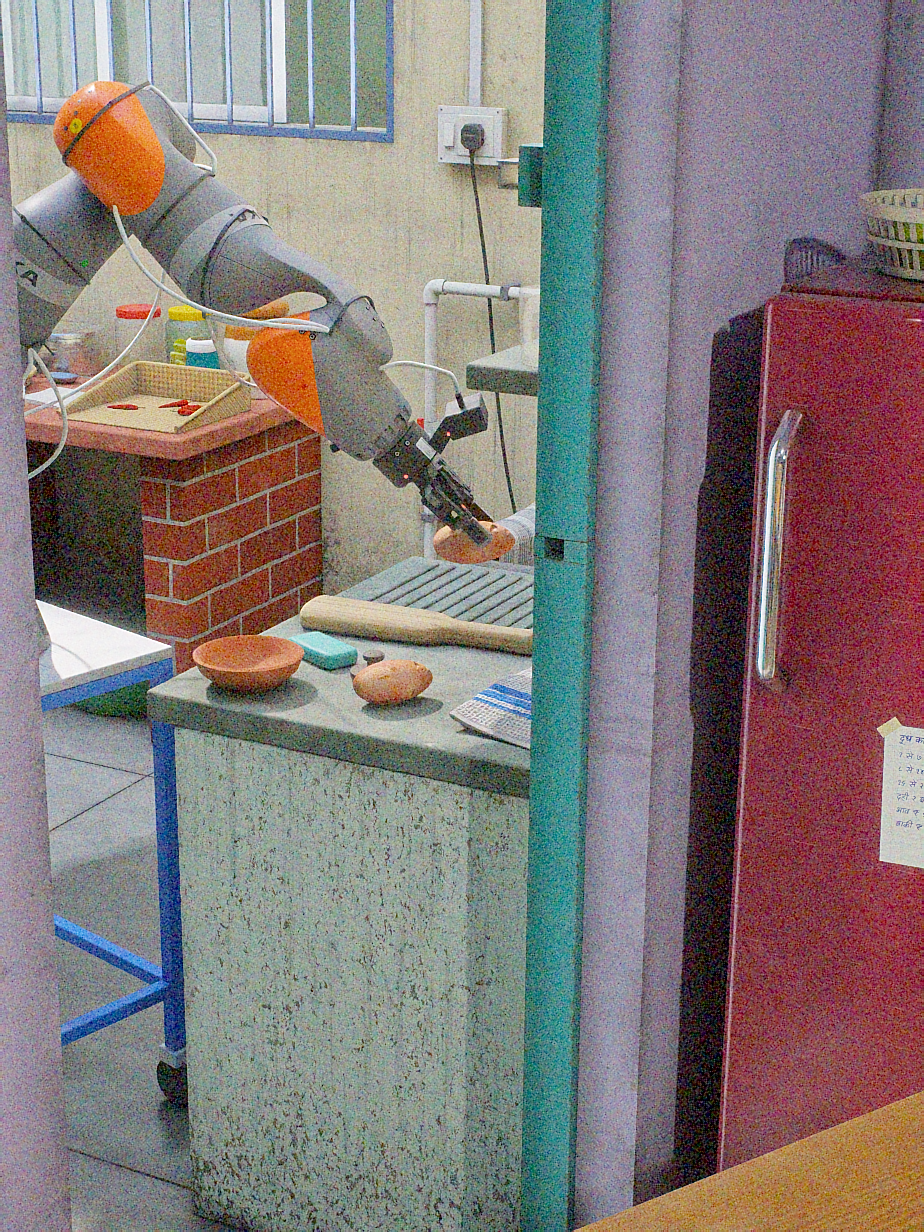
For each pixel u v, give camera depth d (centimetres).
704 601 219.4
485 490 447.7
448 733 240.4
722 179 204.6
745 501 226.7
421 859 241.0
